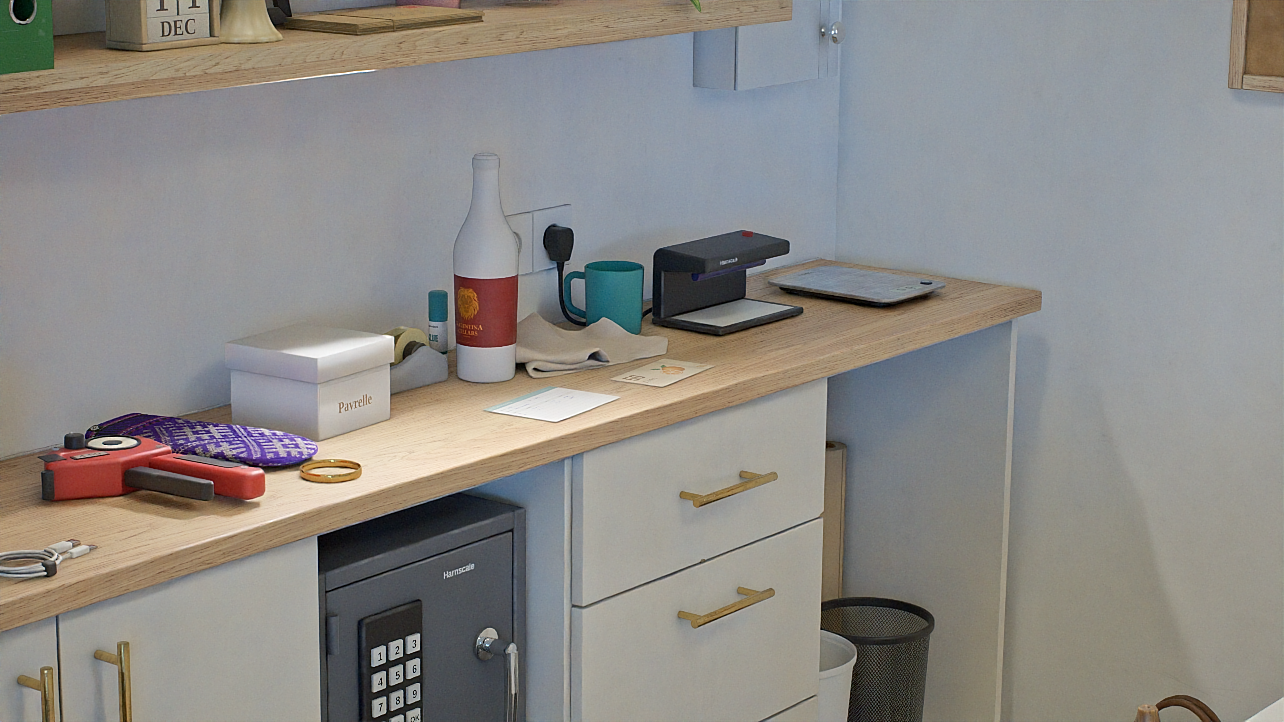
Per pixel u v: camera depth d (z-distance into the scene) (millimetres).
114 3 2718
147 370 3044
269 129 3143
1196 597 3874
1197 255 3778
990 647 4022
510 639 3112
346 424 3004
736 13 3424
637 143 3720
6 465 2855
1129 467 3906
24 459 2880
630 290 3510
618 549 3166
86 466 2717
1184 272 3795
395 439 2983
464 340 3251
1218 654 3867
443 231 3419
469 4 3285
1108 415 3913
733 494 3269
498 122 3474
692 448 3258
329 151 3229
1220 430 3803
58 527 2626
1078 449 3955
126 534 2605
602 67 3632
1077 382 3937
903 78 4036
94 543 2574
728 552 3362
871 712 4115
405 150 3338
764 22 3477
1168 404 3848
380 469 2856
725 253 3568
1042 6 3865
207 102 3057
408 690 2957
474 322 3238
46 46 2538
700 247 3593
